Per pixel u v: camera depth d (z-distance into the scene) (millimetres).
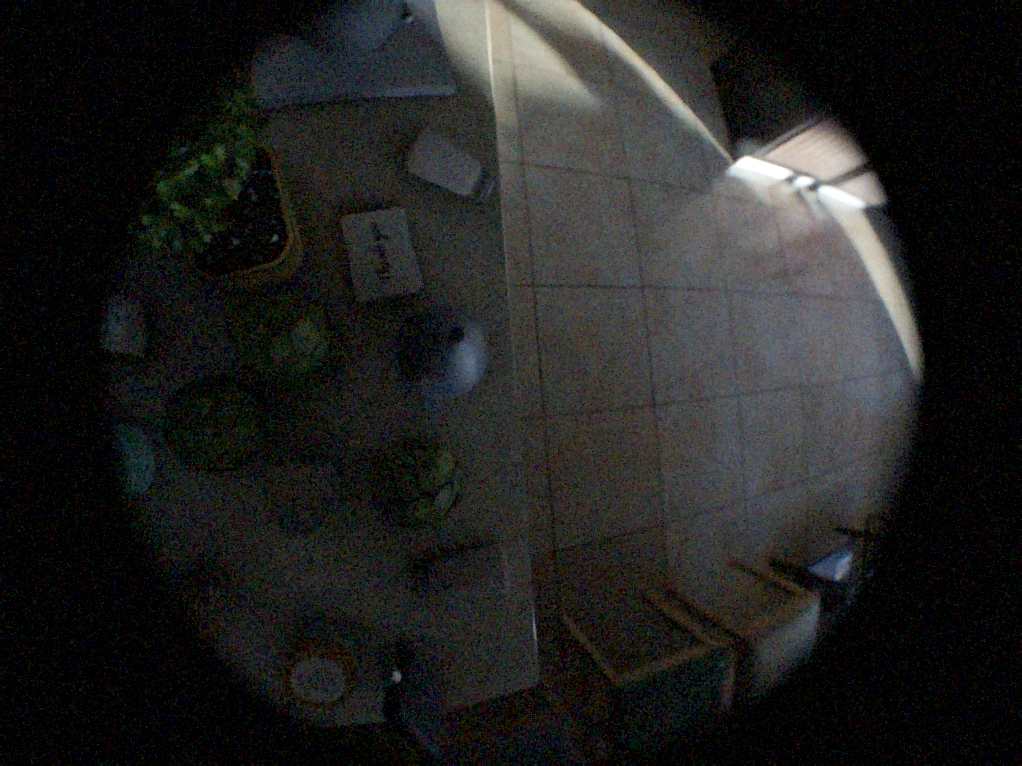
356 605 394
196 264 319
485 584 388
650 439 1578
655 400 1601
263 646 358
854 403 2081
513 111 1508
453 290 456
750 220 1889
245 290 364
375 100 444
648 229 1664
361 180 432
